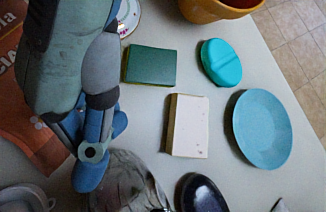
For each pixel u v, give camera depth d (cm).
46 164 25.0
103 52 11.1
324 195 37.2
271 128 38.6
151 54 35.1
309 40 176.6
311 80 159.3
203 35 42.7
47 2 10.1
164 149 32.0
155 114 33.6
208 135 32.0
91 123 11.6
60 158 24.9
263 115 39.2
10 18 27.1
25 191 25.4
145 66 34.0
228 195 32.3
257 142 36.7
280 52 160.8
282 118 39.2
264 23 167.8
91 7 10.3
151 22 40.1
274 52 158.8
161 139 32.4
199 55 40.5
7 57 25.0
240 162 34.8
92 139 11.7
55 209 25.7
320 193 37.1
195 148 30.6
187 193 28.6
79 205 26.5
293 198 35.2
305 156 39.0
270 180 35.2
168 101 35.1
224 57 39.0
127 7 33.7
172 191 30.1
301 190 36.2
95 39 11.0
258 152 35.9
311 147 40.2
